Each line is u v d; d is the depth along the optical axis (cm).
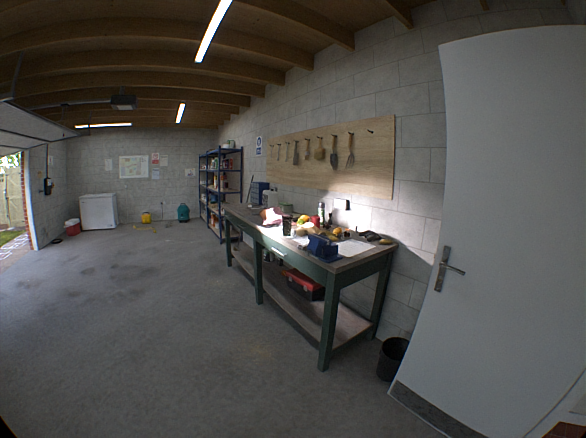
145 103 294.4
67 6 46.8
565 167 32.4
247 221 202.2
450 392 61.6
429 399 70.5
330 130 192.0
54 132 173.6
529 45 32.8
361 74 156.4
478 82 57.3
